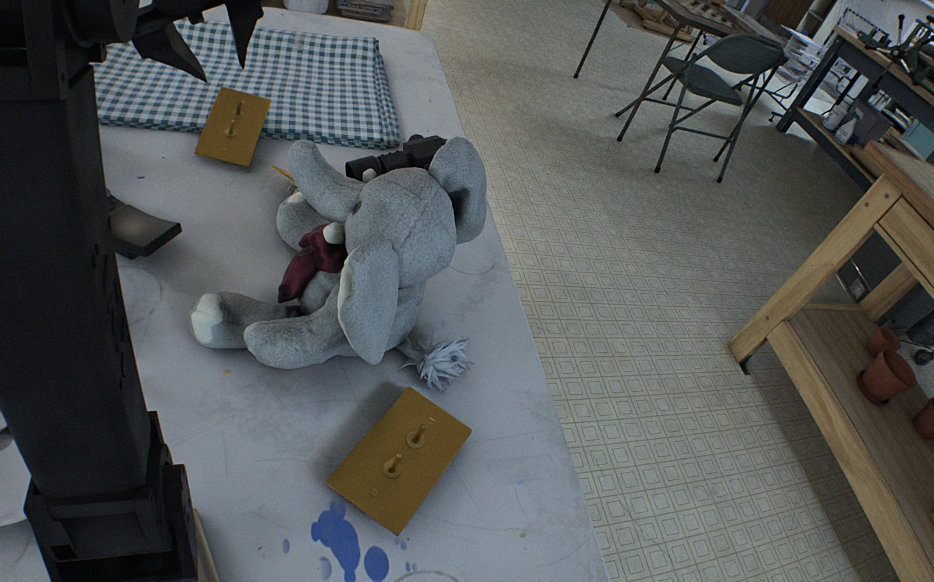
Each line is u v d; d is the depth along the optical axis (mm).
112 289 196
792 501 1468
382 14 2226
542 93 2857
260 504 388
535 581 411
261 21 933
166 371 435
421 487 418
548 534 443
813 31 6043
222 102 652
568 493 476
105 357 185
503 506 450
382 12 2241
